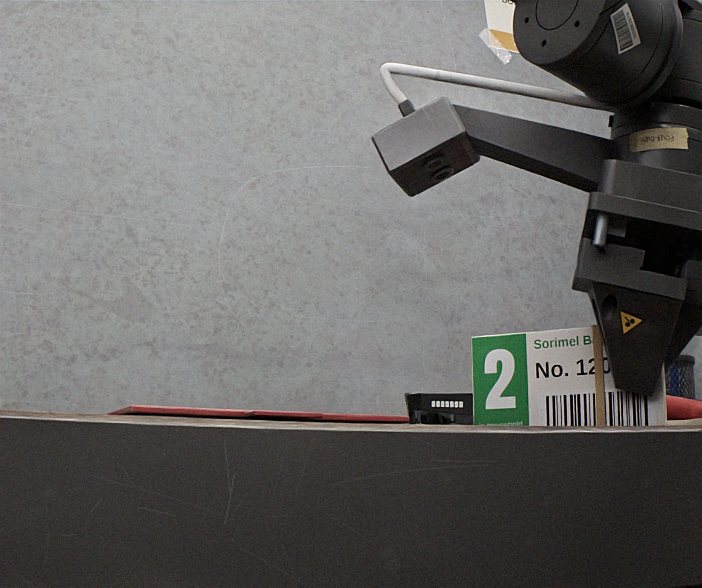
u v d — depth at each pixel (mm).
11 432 114
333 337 756
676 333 322
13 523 111
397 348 762
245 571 114
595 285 299
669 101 307
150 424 116
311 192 781
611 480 123
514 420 341
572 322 792
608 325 302
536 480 122
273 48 808
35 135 758
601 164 330
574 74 301
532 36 313
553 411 331
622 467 124
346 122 802
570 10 292
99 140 765
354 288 768
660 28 283
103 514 113
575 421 324
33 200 746
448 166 385
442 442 121
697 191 280
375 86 815
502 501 120
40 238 740
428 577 117
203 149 776
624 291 293
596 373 321
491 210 804
